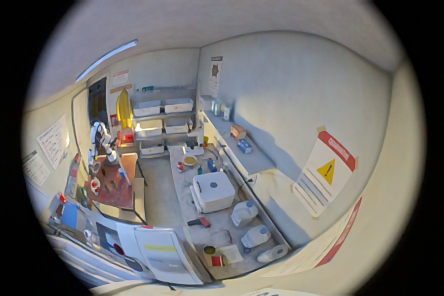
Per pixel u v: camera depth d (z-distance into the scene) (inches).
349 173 13.06
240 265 21.87
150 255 12.77
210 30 34.40
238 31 33.14
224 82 56.89
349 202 10.76
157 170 97.68
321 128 20.14
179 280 7.81
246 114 44.60
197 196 39.45
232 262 23.13
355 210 5.38
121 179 50.23
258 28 25.48
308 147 23.80
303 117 24.28
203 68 84.22
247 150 36.39
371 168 6.08
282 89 28.48
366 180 7.07
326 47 12.04
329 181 18.05
